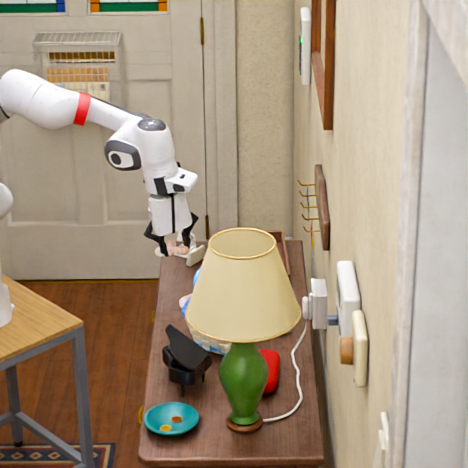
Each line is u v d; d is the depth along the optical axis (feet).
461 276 4.451
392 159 5.137
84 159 15.678
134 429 13.356
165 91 15.313
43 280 16.441
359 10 6.528
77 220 16.094
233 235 8.473
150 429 8.693
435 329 4.547
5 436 13.267
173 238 16.166
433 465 4.815
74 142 15.583
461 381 4.646
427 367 4.619
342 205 7.813
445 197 4.314
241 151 15.622
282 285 8.224
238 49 15.037
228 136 15.466
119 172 15.772
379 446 5.346
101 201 15.934
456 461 4.807
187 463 8.509
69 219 16.086
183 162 15.694
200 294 8.246
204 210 15.989
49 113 10.048
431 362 4.610
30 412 13.672
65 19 14.879
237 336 8.118
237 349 8.517
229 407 9.057
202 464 8.512
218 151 15.575
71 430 13.353
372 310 6.019
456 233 4.375
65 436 13.254
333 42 8.282
